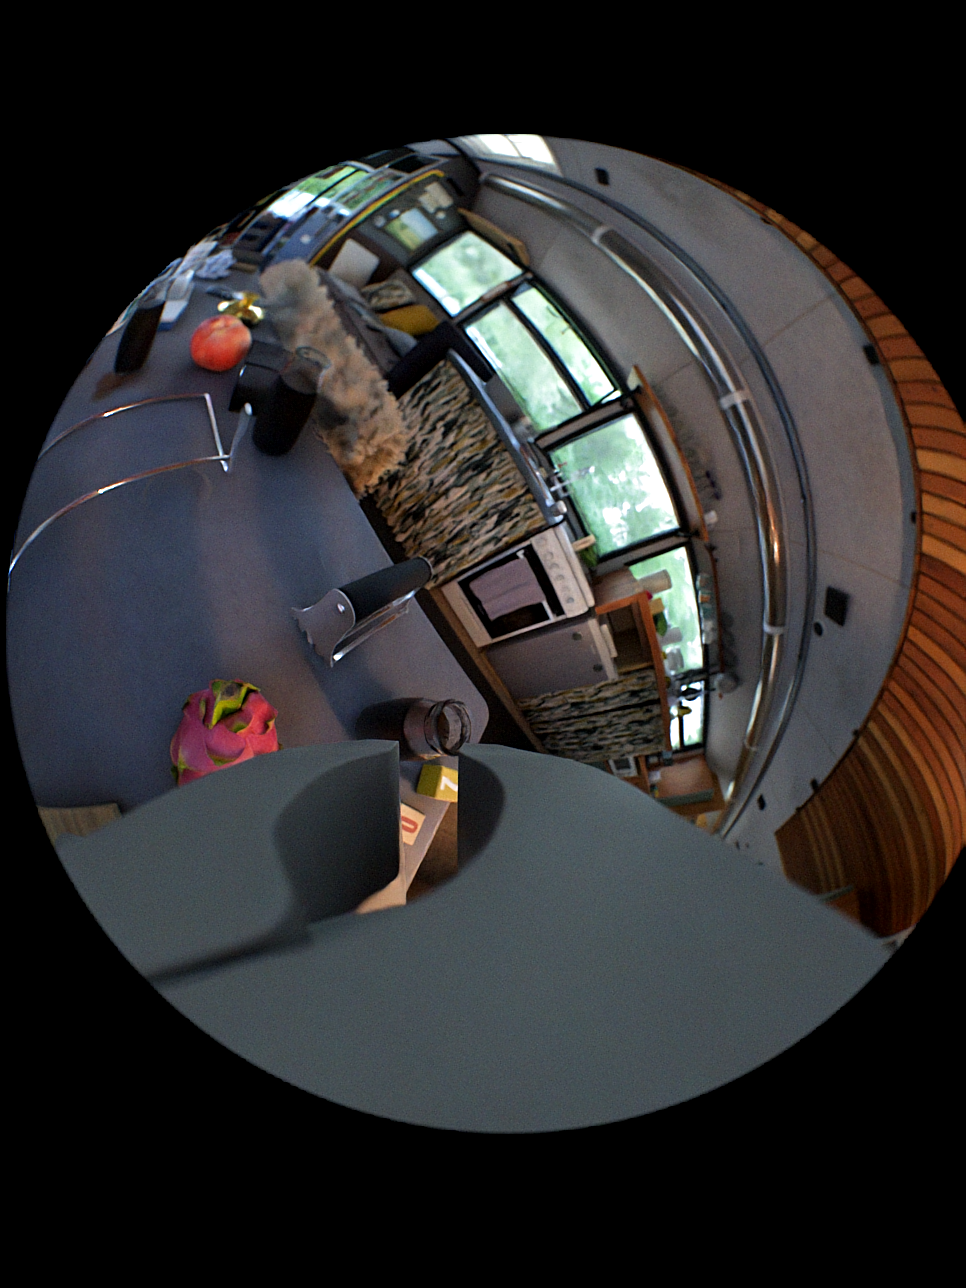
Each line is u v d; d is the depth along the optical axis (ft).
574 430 3.955
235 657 0.405
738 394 1.477
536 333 2.791
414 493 3.623
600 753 6.259
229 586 0.413
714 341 1.110
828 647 1.758
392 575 0.606
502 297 2.263
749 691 4.547
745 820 4.848
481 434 2.781
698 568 4.586
